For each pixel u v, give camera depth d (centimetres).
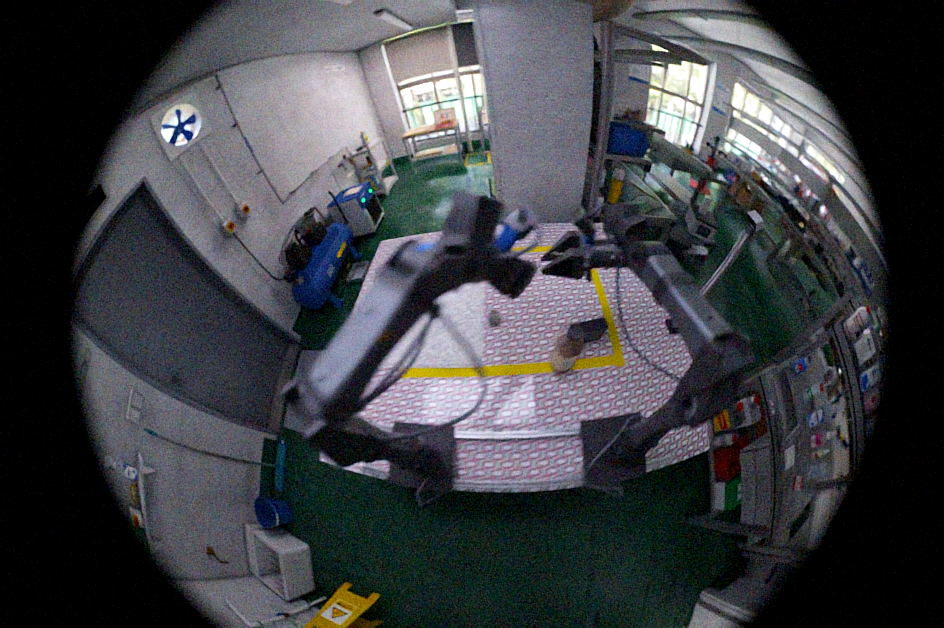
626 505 88.7
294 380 20.6
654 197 110.0
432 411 64.6
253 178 113.1
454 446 58.3
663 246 31.1
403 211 277.5
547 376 66.0
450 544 91.2
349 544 88.4
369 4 58.7
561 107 63.0
